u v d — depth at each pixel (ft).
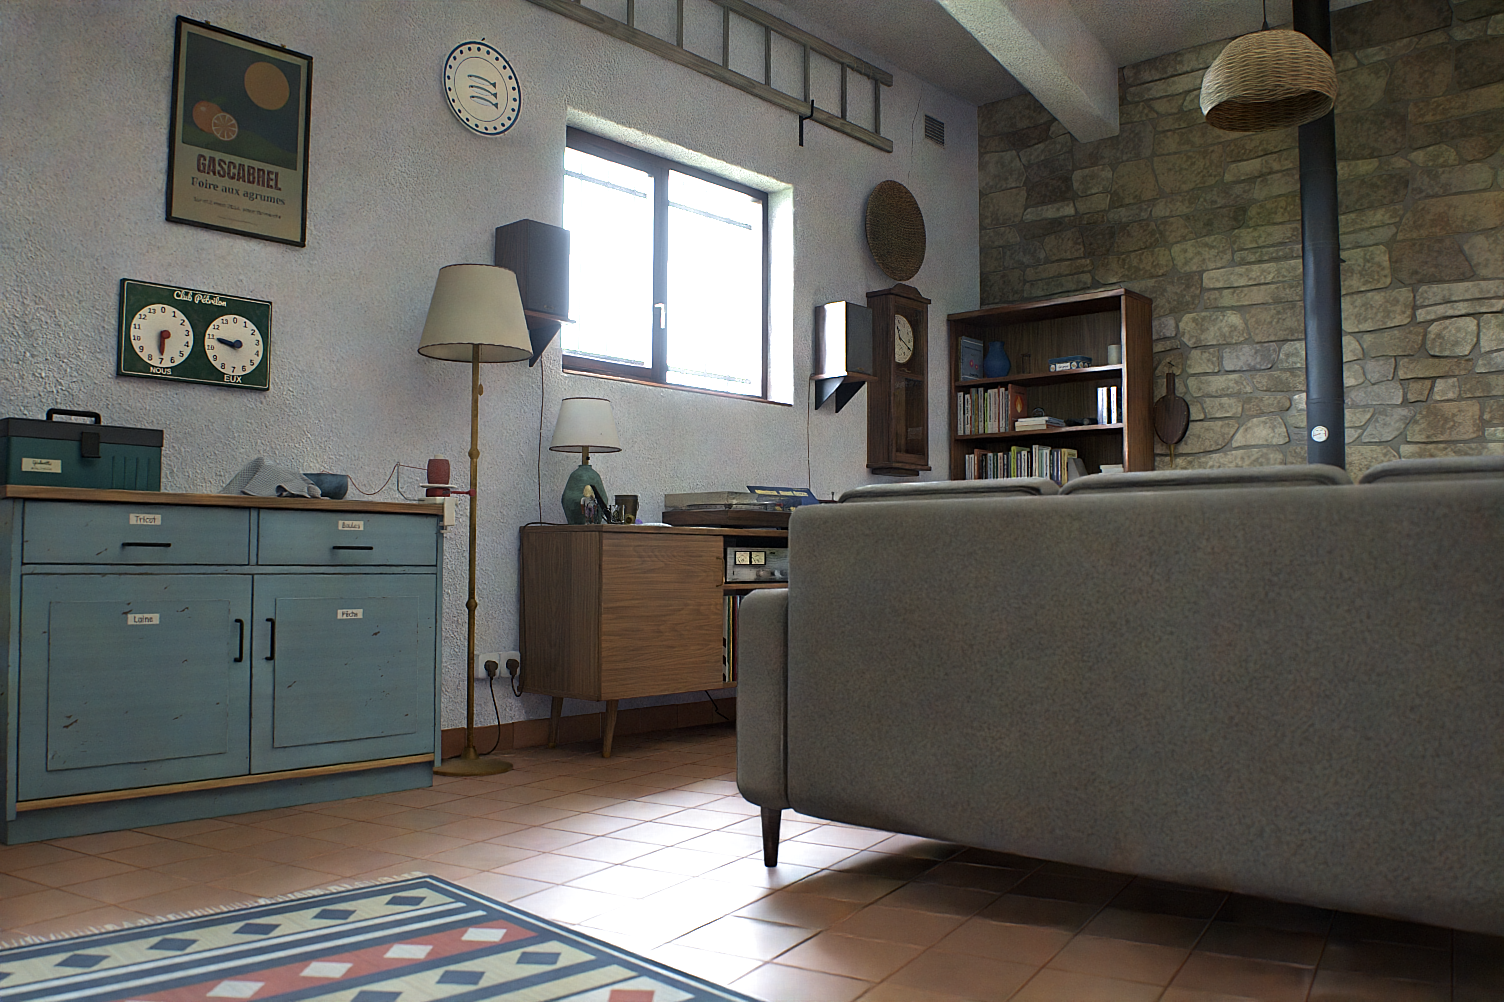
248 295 11.795
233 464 11.641
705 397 16.504
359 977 6.168
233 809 10.121
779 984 6.183
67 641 9.102
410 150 13.196
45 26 10.425
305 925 7.039
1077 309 19.827
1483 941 6.736
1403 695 5.726
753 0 17.475
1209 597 6.385
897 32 18.903
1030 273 21.067
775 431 17.549
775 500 16.715
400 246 13.077
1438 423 16.603
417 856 8.808
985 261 21.698
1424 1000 5.831
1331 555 5.981
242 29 11.792
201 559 9.912
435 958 6.497
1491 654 5.474
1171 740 6.478
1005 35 16.248
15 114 10.238
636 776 12.246
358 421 12.652
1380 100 17.286
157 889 7.762
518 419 14.185
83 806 9.230
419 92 13.295
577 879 8.229
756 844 9.310
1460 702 5.544
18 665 8.886
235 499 10.079
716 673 14.340
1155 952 6.669
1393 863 5.714
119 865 8.344
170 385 11.207
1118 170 20.013
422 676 11.435
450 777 12.074
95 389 10.704
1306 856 5.983
